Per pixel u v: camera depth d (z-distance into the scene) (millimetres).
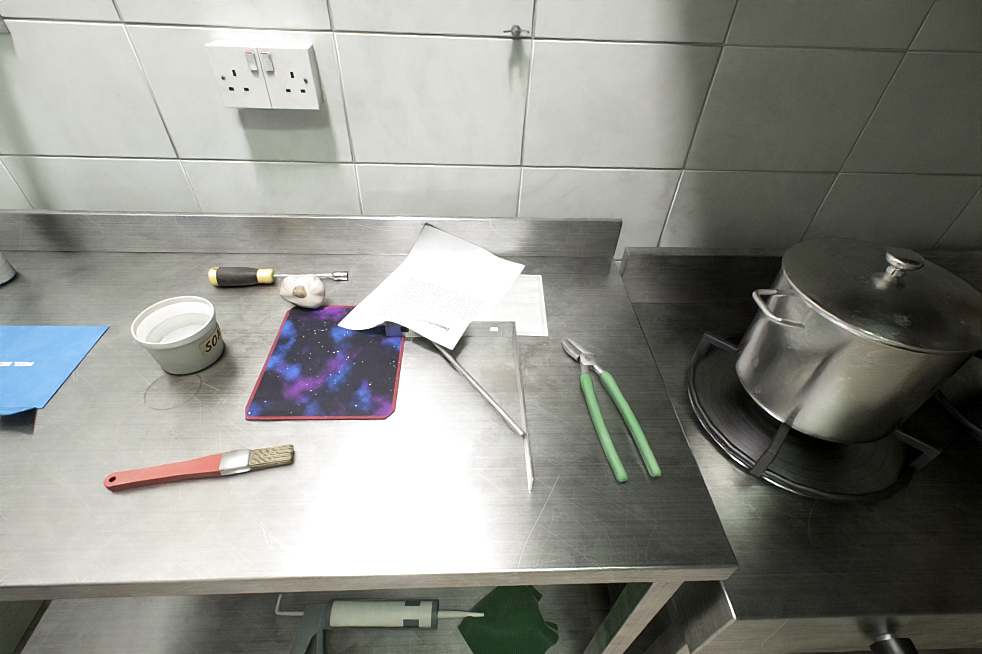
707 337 836
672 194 917
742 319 967
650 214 944
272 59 702
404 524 528
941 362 553
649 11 713
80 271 840
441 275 871
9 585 470
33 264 849
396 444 604
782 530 640
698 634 641
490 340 750
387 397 655
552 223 879
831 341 591
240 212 907
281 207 903
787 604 571
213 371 681
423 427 624
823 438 669
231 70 709
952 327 549
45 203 880
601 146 848
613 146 849
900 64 777
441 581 504
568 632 1009
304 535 515
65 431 600
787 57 762
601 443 610
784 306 643
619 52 748
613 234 901
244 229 863
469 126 815
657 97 796
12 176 846
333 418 626
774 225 972
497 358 722
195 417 622
